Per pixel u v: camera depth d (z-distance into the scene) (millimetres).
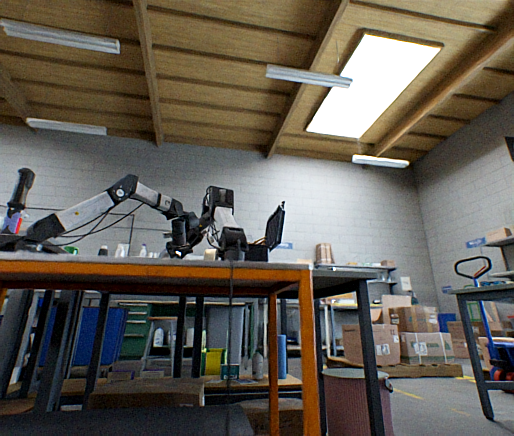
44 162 6162
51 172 6124
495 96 5697
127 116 6176
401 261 6991
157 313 5587
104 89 5569
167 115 6264
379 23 4316
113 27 4400
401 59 5210
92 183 6210
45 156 6208
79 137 6487
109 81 5383
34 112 6091
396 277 6830
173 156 6767
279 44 4650
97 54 4843
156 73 5201
